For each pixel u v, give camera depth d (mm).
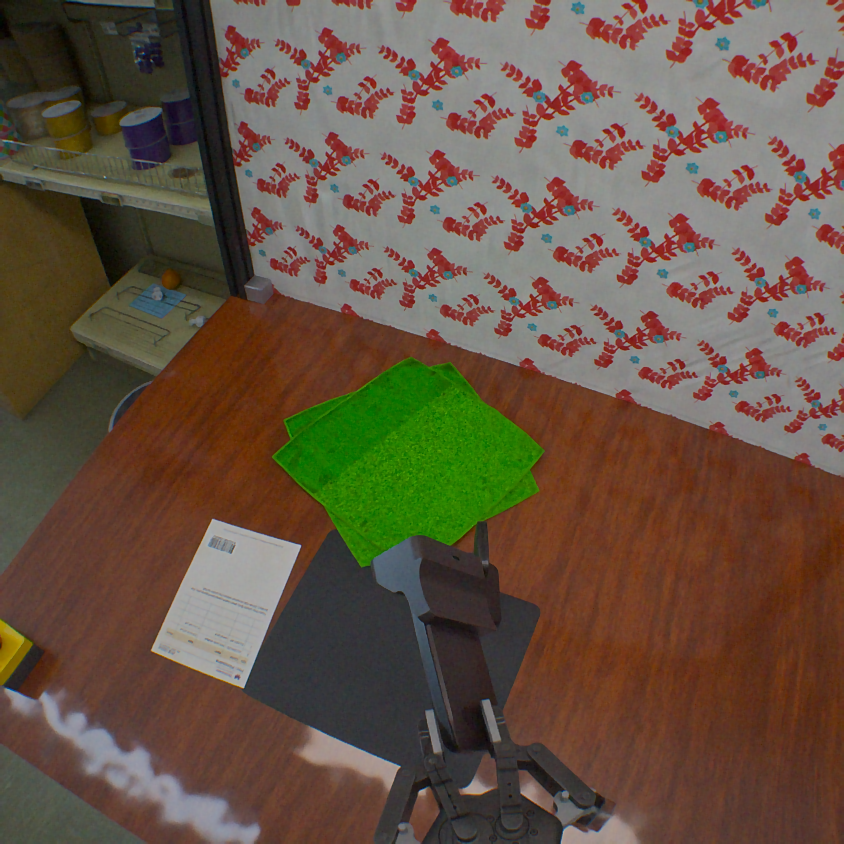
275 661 718
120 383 2006
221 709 671
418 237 939
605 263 842
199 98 838
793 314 761
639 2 557
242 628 743
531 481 904
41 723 627
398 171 861
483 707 377
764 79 560
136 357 1829
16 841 1096
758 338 816
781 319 776
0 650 632
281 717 672
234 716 667
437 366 1046
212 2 734
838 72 520
